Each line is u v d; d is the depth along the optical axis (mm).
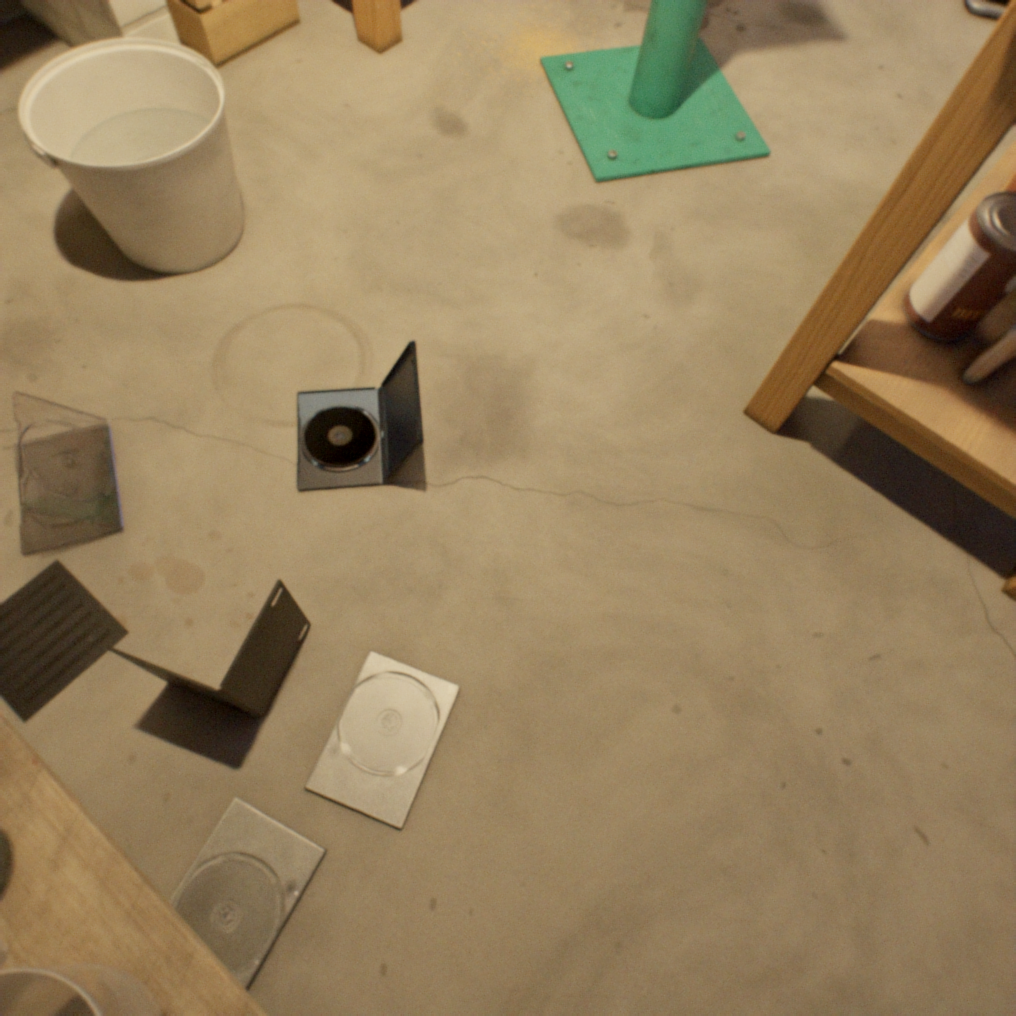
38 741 910
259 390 1154
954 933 883
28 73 1438
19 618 972
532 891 873
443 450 1128
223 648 974
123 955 678
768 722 979
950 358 1015
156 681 950
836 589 1069
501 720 957
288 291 1244
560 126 1471
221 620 991
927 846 924
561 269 1305
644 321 1266
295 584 1019
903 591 1075
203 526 1048
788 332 1276
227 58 1481
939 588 1081
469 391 1179
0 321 1179
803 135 1508
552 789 924
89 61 1120
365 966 829
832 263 1355
